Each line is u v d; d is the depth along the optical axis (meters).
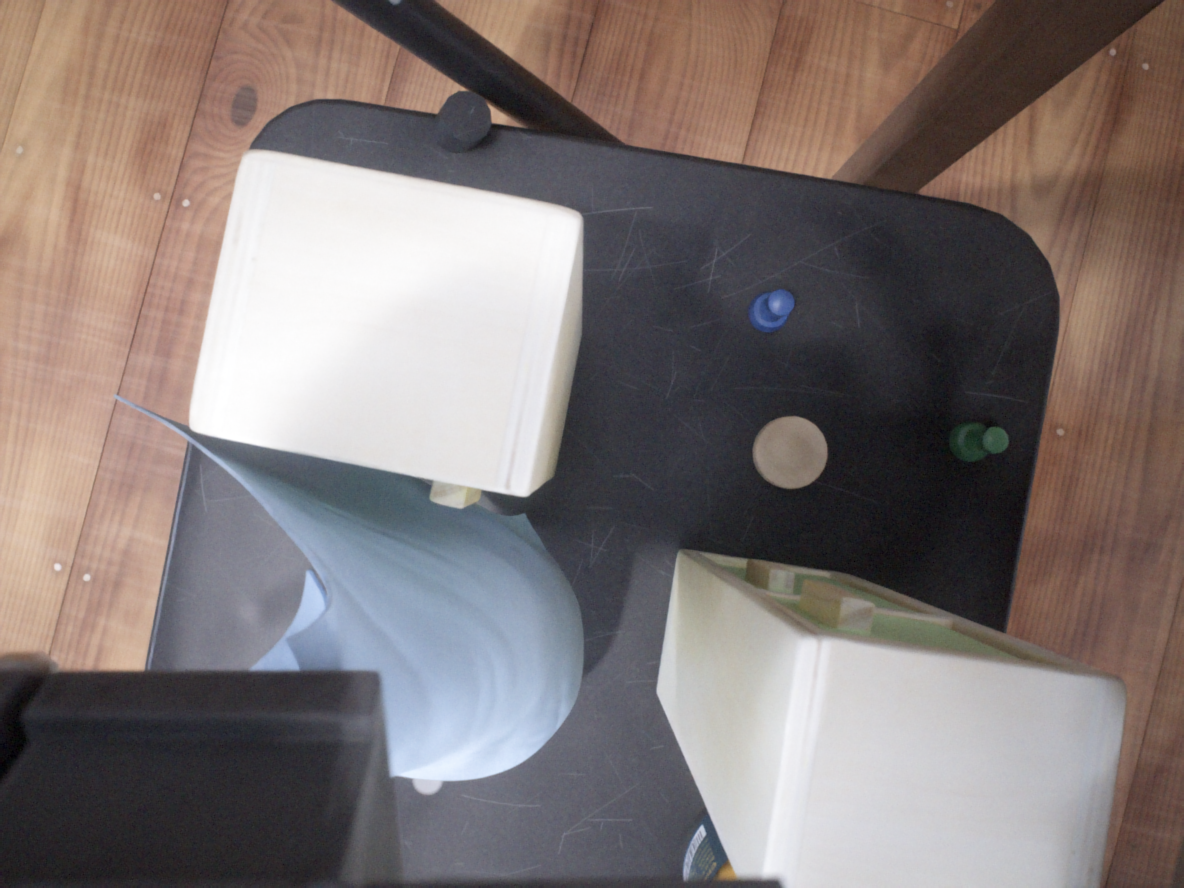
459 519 0.312
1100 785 0.207
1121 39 0.889
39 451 0.859
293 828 0.059
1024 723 0.206
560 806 0.411
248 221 0.205
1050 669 0.207
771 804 0.205
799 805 0.204
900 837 0.205
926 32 0.885
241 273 0.205
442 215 0.205
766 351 0.417
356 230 0.205
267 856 0.057
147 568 0.859
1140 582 0.878
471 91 0.396
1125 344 0.883
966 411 0.419
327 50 0.872
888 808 0.205
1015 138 0.885
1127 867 0.873
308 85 0.871
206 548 0.410
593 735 0.412
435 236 0.205
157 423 0.862
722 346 0.417
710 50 0.880
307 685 0.069
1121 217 0.885
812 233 0.419
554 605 0.309
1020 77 0.469
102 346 0.862
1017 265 0.420
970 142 0.558
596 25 0.878
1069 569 0.877
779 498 0.416
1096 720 0.207
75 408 0.861
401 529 0.258
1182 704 0.877
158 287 0.865
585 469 0.414
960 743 0.206
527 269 0.205
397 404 0.204
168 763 0.064
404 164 0.415
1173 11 0.890
